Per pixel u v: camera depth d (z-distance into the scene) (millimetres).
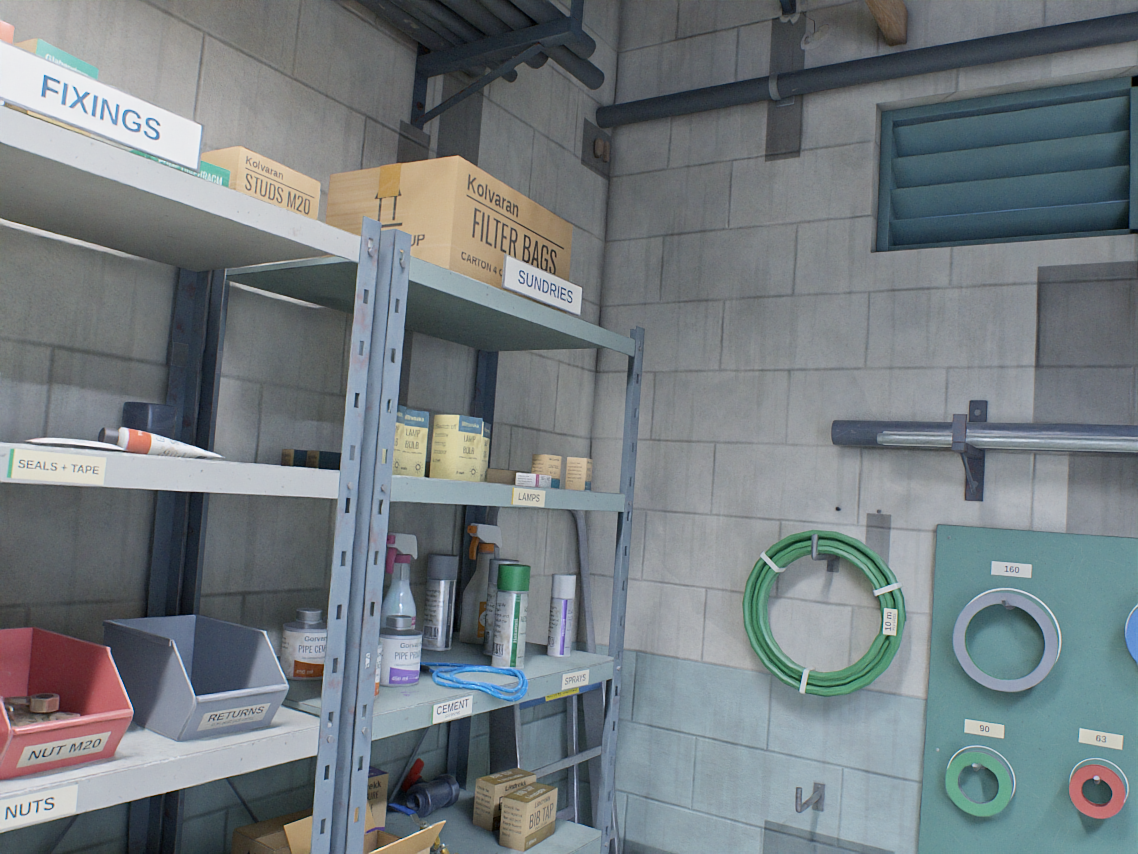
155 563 1524
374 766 1996
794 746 2317
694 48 2659
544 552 2536
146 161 1028
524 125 2404
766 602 2325
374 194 1659
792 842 2296
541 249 1830
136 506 1509
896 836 2163
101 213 1236
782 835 2312
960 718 2097
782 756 2332
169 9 1528
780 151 2486
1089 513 2009
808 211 2428
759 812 2350
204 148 1597
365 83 1919
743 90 2452
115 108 990
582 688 2471
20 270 1338
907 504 2224
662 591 2557
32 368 1357
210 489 1114
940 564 2153
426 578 2127
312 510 1832
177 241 1367
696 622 2494
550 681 1762
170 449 1197
